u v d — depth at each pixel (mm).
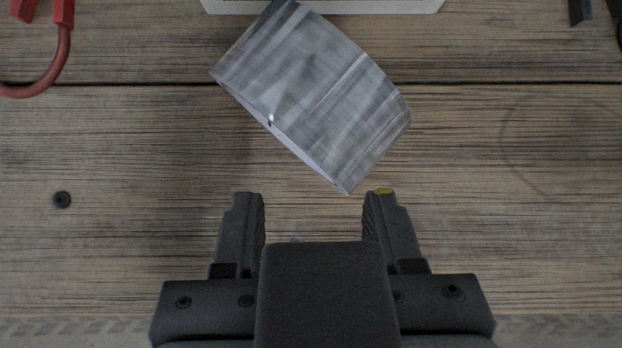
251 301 133
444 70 352
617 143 350
